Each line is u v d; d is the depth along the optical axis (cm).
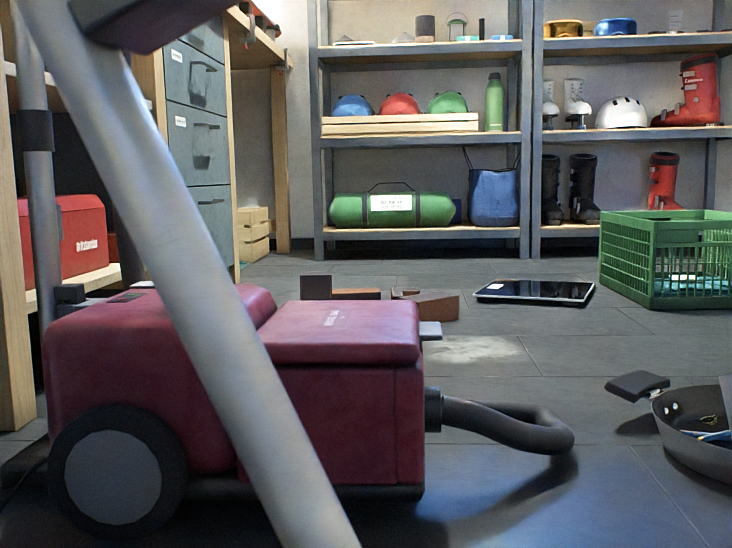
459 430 98.6
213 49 205.3
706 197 319.1
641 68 316.8
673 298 177.0
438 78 323.9
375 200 293.7
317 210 291.3
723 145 319.0
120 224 101.3
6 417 101.6
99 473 68.9
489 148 326.8
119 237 101.7
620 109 287.1
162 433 68.3
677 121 294.3
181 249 31.8
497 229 287.4
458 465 86.9
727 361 130.5
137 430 68.3
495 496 78.4
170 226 31.7
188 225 32.2
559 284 207.8
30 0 31.2
